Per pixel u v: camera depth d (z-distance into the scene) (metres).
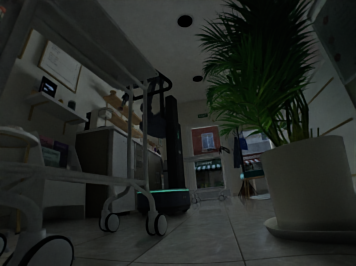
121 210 1.651
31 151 1.161
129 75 0.975
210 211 1.631
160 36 3.142
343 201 0.448
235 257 0.419
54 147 1.415
